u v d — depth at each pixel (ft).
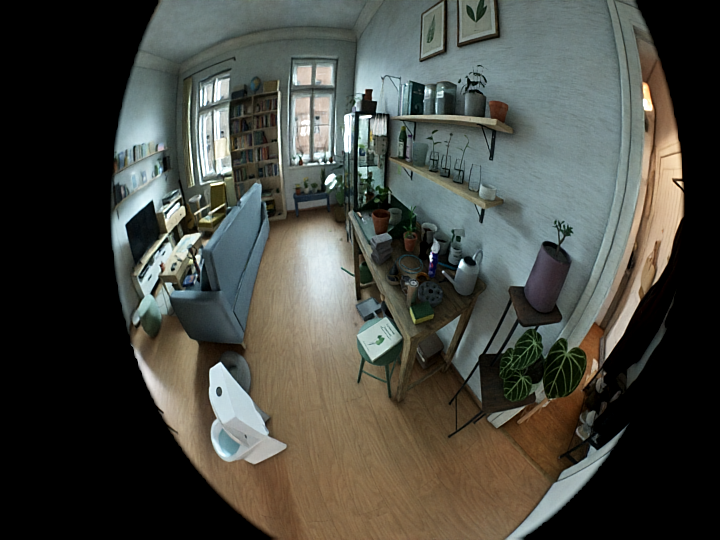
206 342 2.177
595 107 0.889
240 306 3.320
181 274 2.500
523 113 2.004
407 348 2.332
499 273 2.683
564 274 1.230
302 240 8.594
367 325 3.528
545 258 1.440
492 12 1.916
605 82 0.624
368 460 1.791
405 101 4.101
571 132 1.331
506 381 1.376
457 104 3.260
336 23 7.965
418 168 3.920
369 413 2.790
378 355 2.868
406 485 1.320
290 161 10.675
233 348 2.751
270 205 9.411
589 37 0.604
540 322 1.319
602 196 0.978
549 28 1.157
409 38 4.449
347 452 1.865
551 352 1.033
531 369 1.368
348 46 9.802
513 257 2.414
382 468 1.661
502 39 1.981
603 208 0.968
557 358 0.941
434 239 3.644
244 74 6.649
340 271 7.102
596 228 1.076
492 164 2.704
